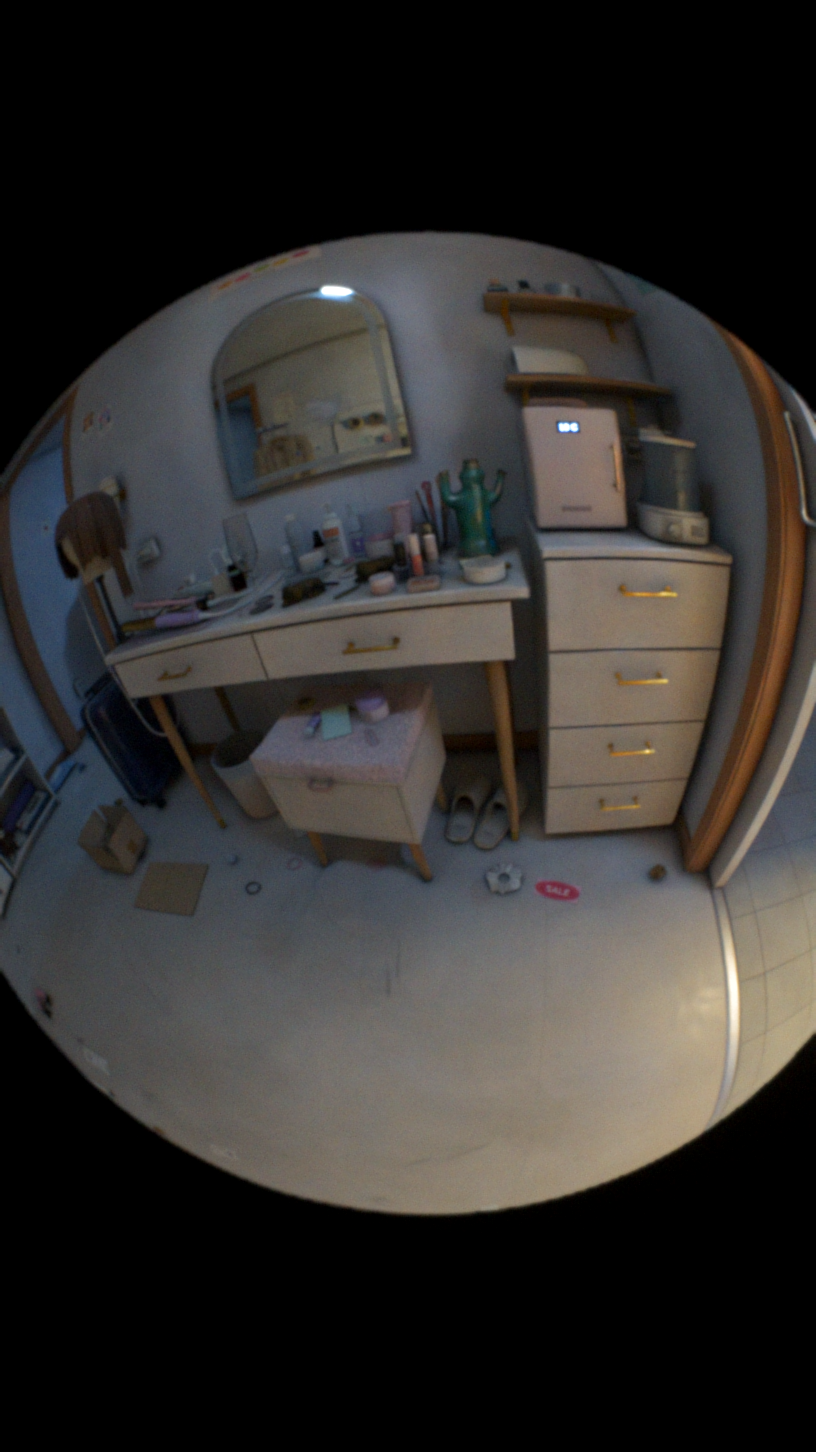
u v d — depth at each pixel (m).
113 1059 0.537
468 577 0.712
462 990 0.821
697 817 0.909
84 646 2.180
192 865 1.220
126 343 0.465
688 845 0.938
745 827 0.719
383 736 0.886
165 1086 0.530
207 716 1.593
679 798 0.949
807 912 0.658
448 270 0.498
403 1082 0.638
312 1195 0.253
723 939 0.732
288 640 0.805
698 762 0.917
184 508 1.048
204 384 0.765
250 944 0.973
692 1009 0.619
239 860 1.229
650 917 0.861
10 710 1.483
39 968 0.736
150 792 1.404
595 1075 0.568
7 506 0.964
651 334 0.483
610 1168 0.274
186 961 0.918
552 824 1.060
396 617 0.747
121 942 0.951
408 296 0.589
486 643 0.756
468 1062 0.666
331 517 0.955
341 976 0.885
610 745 0.873
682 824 0.996
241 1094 0.580
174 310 0.427
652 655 0.730
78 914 1.026
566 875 1.025
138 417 0.803
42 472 1.244
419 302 0.604
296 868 1.179
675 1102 0.411
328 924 1.015
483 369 0.742
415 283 0.548
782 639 0.509
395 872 1.130
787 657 0.525
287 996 0.841
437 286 0.554
